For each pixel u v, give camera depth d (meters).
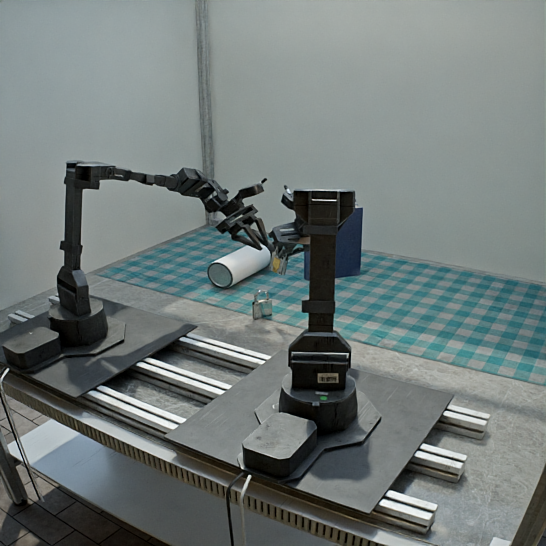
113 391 1.149
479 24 1.509
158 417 1.077
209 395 1.157
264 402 1.087
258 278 1.785
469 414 1.048
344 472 0.905
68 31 1.539
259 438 0.918
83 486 1.525
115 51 1.709
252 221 1.488
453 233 1.820
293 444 0.902
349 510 0.877
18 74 1.449
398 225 1.913
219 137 2.150
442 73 1.632
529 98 1.525
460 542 0.790
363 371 1.197
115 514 1.425
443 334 1.424
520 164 1.618
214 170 2.222
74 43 1.571
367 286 1.713
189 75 2.017
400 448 0.956
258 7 1.850
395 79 1.718
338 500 0.843
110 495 1.495
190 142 2.116
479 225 1.762
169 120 1.996
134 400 1.119
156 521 1.406
